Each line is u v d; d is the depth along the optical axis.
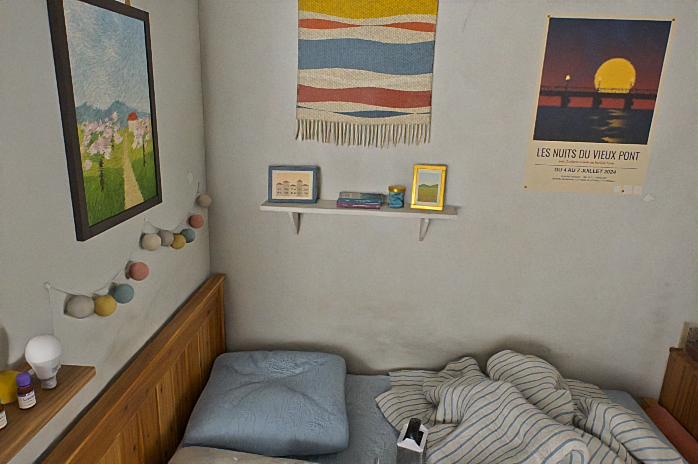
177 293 1.858
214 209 2.152
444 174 1.960
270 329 2.299
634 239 2.086
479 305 2.208
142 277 1.451
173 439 1.765
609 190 2.033
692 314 2.164
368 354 2.307
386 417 1.911
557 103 1.947
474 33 1.898
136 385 1.392
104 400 1.297
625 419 1.695
